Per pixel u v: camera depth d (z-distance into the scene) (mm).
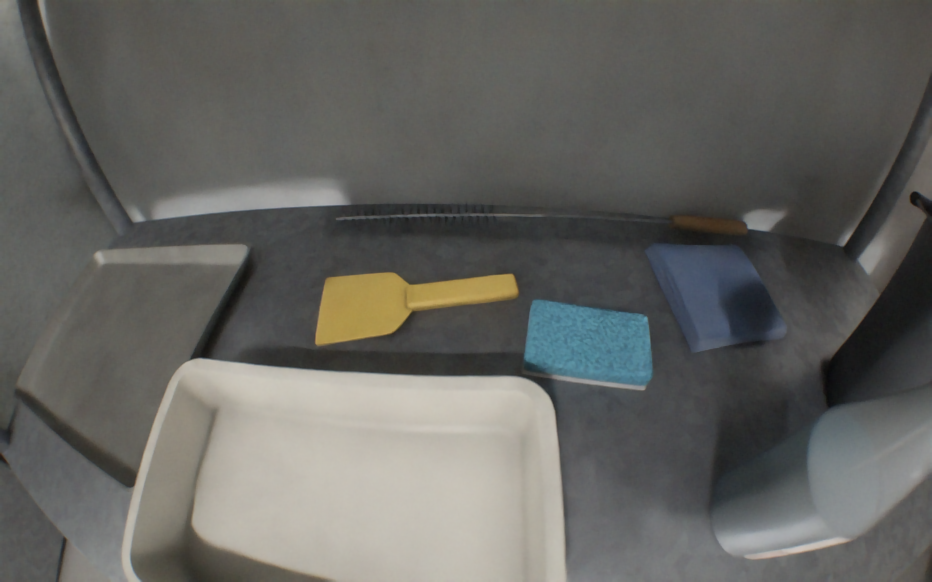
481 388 230
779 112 333
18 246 290
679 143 409
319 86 388
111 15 232
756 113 346
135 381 284
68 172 399
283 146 457
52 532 239
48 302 379
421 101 406
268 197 531
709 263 364
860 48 205
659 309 345
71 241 438
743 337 296
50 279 384
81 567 246
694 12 271
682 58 320
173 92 365
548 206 519
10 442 179
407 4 310
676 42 306
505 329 335
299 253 414
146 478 169
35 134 281
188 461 218
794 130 345
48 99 232
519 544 207
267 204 542
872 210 332
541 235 424
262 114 414
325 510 222
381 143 455
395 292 358
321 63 363
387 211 429
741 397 271
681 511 212
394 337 331
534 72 367
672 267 360
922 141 192
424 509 227
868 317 216
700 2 260
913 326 135
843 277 371
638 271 382
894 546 111
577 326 304
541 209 459
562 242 415
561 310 316
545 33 328
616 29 311
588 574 191
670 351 311
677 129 394
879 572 103
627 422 268
